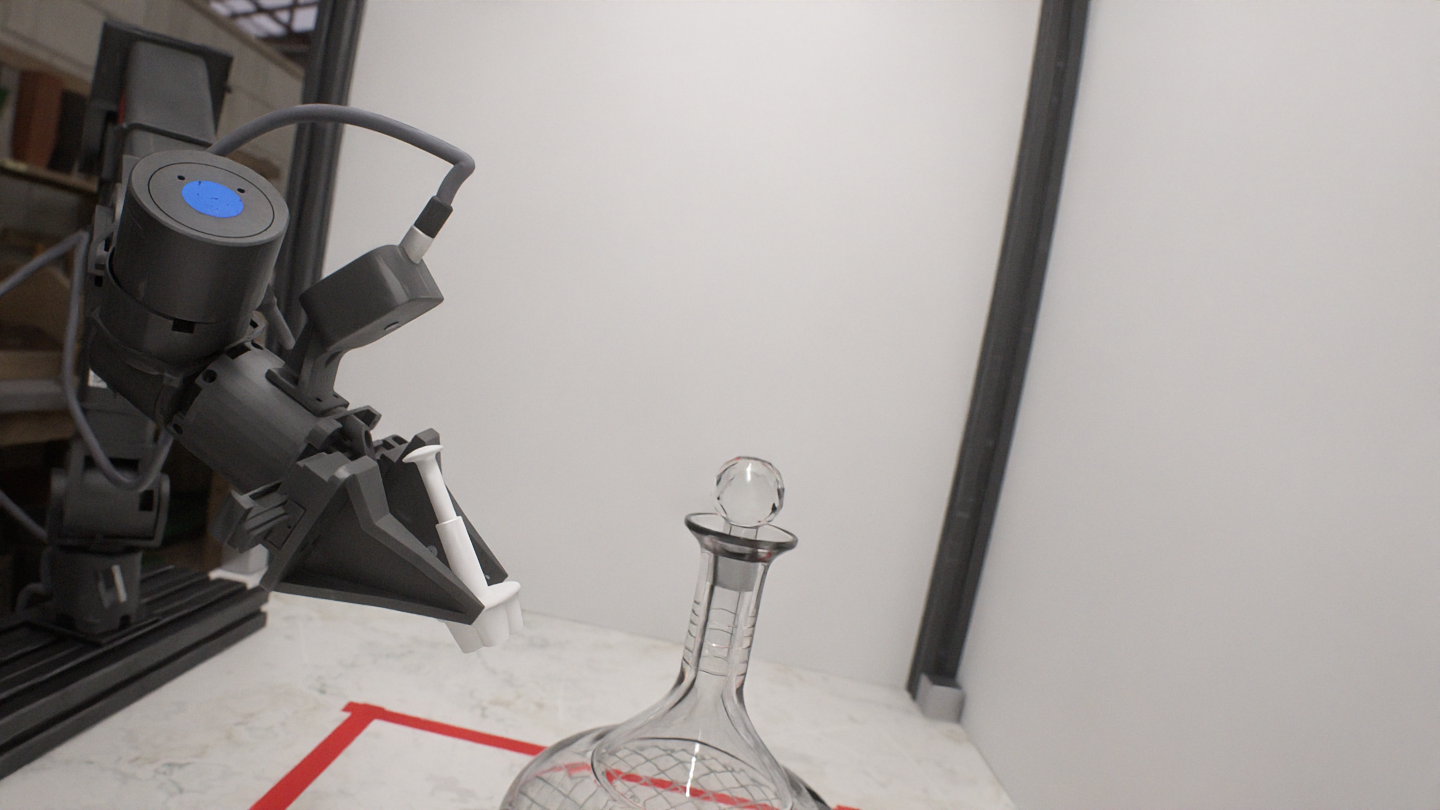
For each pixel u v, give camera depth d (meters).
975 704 0.796
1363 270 0.370
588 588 0.943
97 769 0.491
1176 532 0.510
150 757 0.519
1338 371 0.381
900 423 0.885
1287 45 0.449
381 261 0.323
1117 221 0.669
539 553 0.947
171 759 0.522
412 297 0.327
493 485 0.946
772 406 0.900
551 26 0.893
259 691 0.644
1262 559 0.419
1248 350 0.463
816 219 0.877
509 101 0.905
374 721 0.632
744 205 0.885
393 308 0.325
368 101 0.925
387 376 0.950
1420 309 0.327
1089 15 0.784
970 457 0.841
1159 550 0.526
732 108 0.877
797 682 0.875
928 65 0.848
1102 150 0.718
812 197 0.875
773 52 0.867
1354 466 0.360
